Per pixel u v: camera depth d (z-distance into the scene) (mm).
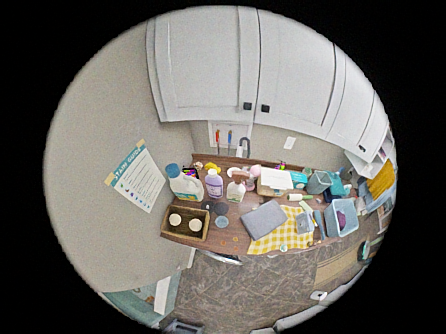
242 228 519
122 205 266
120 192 259
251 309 438
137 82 204
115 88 135
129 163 295
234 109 322
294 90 217
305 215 433
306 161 788
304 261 856
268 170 614
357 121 150
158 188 489
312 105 231
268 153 824
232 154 906
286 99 253
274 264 950
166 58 169
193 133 793
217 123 694
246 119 345
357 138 205
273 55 137
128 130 261
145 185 393
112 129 194
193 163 868
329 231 381
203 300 607
